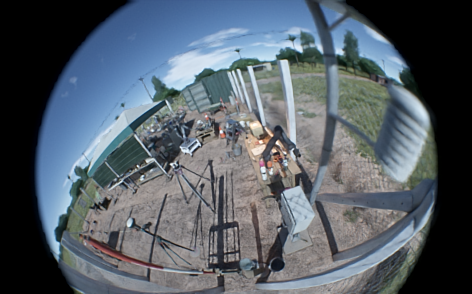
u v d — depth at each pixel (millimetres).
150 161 3580
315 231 1641
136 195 3983
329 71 233
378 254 248
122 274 1082
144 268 1845
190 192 3147
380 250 247
